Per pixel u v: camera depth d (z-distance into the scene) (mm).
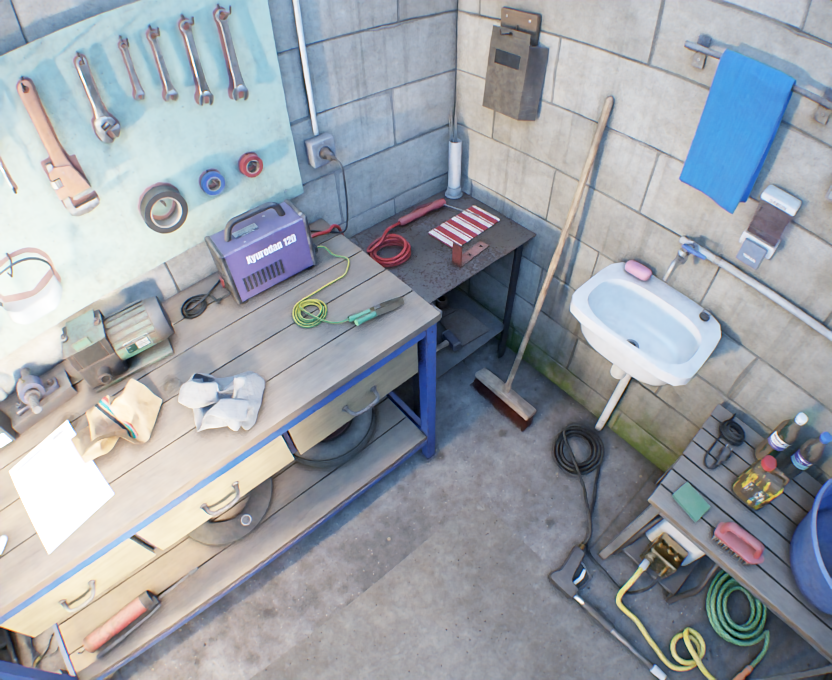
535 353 2121
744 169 903
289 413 1064
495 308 2184
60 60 752
